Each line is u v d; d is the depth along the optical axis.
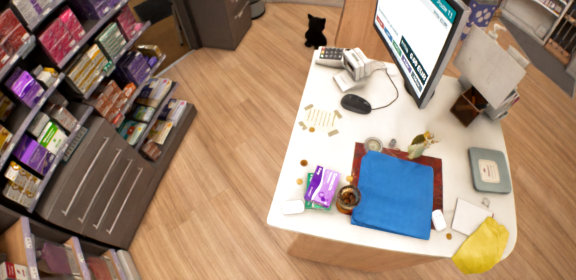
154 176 1.745
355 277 1.426
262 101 2.210
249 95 2.255
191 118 2.091
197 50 2.655
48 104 1.015
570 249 1.237
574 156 1.673
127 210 1.501
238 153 1.949
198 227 1.650
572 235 1.292
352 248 0.802
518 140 1.842
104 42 1.137
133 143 1.553
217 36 2.493
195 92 2.316
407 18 0.638
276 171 1.854
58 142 0.987
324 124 0.830
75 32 0.945
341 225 0.655
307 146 0.791
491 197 0.649
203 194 1.781
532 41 2.659
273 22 2.847
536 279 1.196
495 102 0.633
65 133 1.058
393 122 0.821
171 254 1.548
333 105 0.871
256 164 1.892
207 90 2.320
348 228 0.649
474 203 0.647
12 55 0.671
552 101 2.063
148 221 1.676
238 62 2.499
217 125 2.100
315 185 0.676
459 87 0.894
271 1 3.091
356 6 1.461
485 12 2.259
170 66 2.543
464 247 0.580
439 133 0.787
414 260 0.795
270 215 0.681
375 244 0.619
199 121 2.133
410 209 0.651
